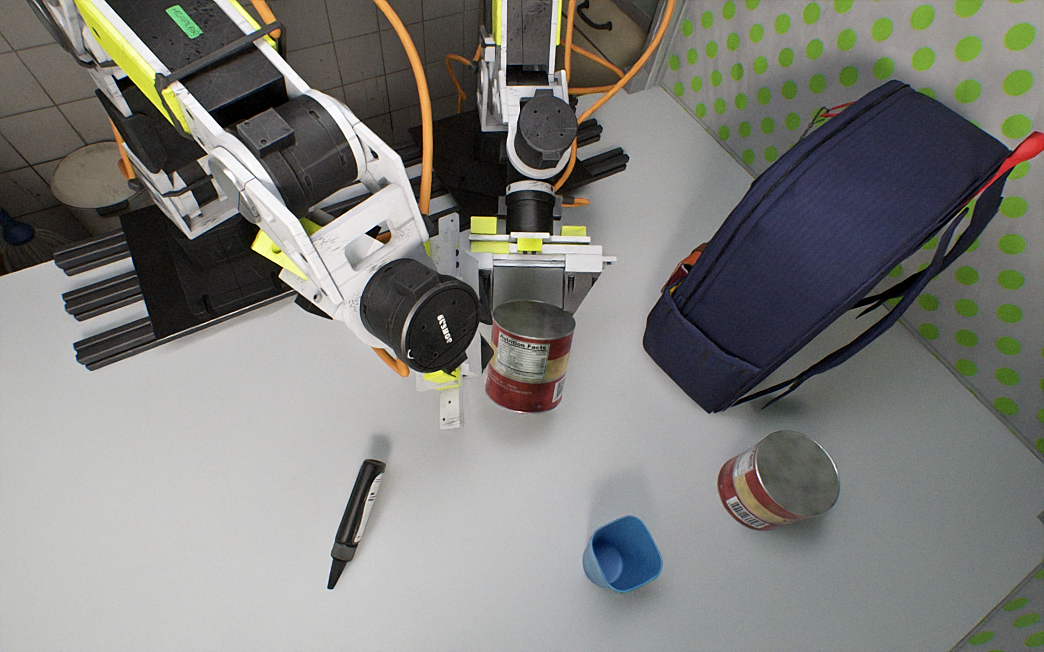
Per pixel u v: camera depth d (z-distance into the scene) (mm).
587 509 638
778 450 591
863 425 728
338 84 1773
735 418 715
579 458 668
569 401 705
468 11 1802
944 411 750
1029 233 637
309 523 602
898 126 496
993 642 567
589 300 789
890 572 634
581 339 754
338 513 610
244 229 681
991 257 681
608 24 1267
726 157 973
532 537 617
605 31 1294
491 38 669
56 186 1388
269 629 549
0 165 1459
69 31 355
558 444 675
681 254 849
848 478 688
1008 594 635
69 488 597
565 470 659
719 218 895
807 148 482
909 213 448
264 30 315
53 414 636
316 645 546
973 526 672
